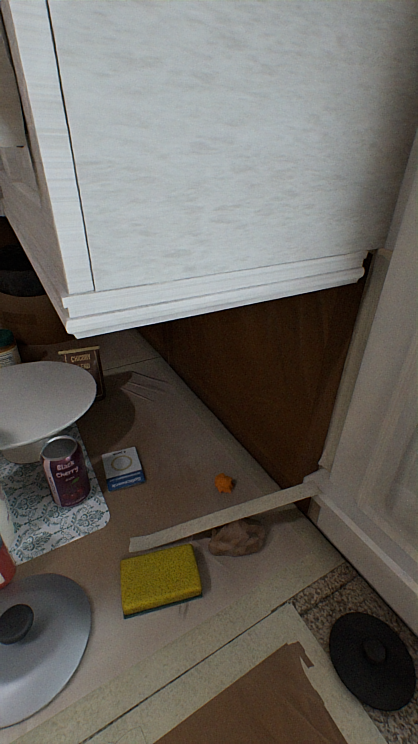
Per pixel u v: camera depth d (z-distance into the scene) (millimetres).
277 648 457
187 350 911
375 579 505
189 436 794
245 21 222
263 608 496
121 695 417
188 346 899
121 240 246
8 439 596
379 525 465
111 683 426
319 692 425
